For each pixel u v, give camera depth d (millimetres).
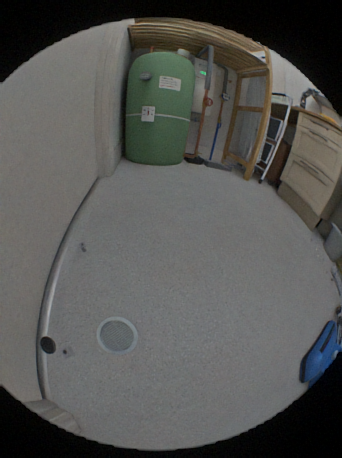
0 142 62
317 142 254
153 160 769
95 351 164
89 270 282
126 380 131
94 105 351
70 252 309
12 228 137
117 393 106
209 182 701
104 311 224
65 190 324
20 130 94
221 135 994
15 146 101
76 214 410
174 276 295
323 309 163
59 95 140
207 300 257
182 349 184
